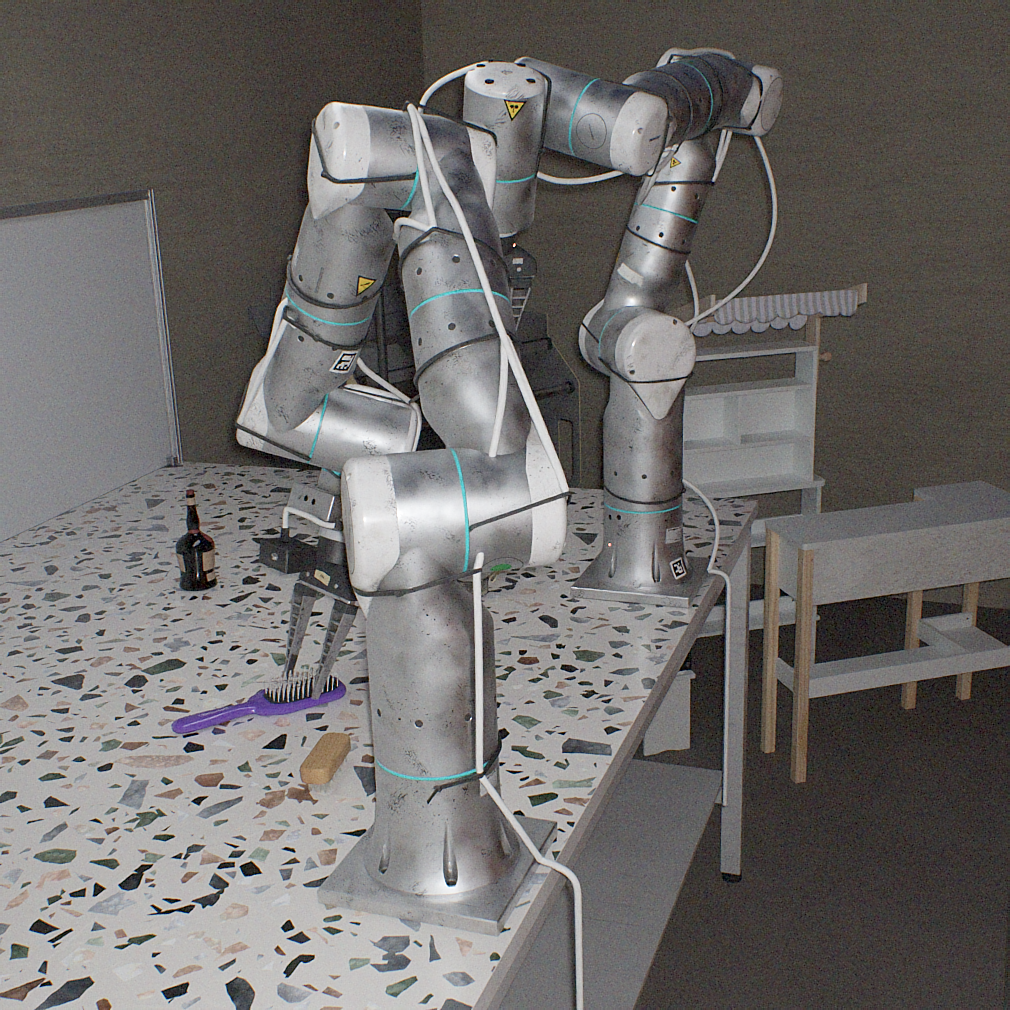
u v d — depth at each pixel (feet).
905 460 13.410
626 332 6.392
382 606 3.984
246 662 6.143
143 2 9.643
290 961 3.988
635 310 6.544
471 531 3.914
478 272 4.176
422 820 4.165
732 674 8.530
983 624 13.116
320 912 4.225
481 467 3.958
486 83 5.167
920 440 13.298
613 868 7.828
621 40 13.232
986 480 13.176
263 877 4.427
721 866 8.971
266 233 11.437
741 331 10.809
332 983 3.882
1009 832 9.472
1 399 7.903
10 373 7.961
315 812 4.822
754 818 9.766
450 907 4.133
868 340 13.200
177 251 10.266
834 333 13.302
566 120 5.378
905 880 8.943
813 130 12.815
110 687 5.925
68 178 9.045
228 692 5.834
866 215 12.864
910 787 10.123
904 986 7.893
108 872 4.486
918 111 12.425
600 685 5.780
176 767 5.186
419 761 4.105
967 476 13.232
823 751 10.716
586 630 6.379
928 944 8.270
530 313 11.377
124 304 8.977
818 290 13.237
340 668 6.043
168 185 10.093
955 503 10.464
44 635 6.540
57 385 8.378
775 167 13.045
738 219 13.322
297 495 5.641
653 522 6.675
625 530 6.717
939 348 12.974
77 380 8.562
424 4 13.863
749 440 11.000
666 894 7.557
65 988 3.900
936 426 13.201
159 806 4.900
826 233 13.049
